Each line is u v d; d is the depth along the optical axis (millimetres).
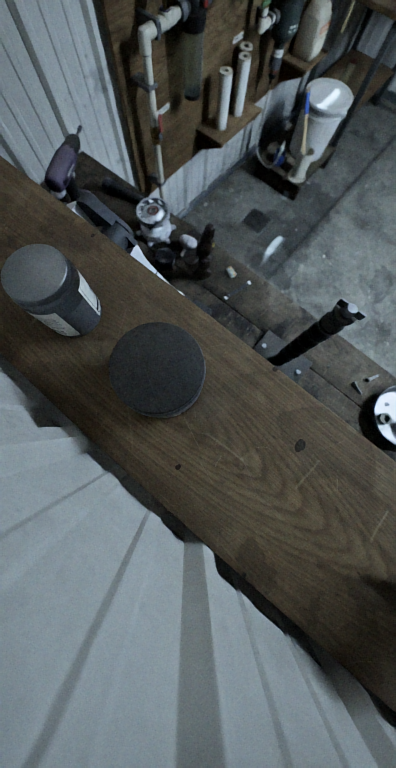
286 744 162
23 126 847
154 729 119
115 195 973
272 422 359
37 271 278
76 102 920
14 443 207
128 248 581
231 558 321
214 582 254
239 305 880
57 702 101
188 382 278
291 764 152
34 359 372
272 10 1187
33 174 960
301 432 357
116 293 398
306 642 337
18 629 115
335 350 851
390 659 298
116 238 529
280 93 1902
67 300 318
